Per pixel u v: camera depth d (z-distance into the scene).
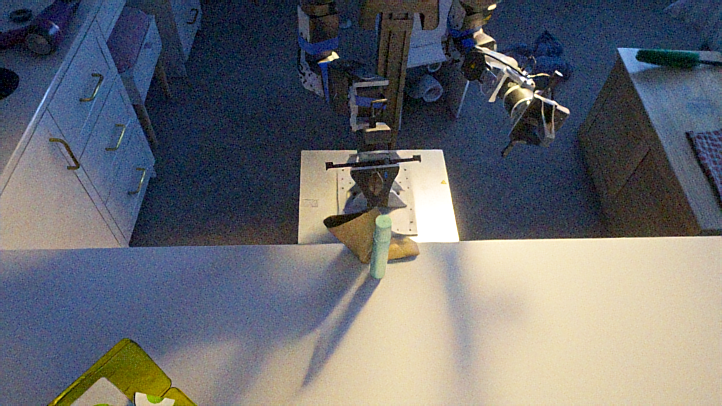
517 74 0.972
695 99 1.845
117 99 1.721
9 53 1.396
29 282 0.985
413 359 0.923
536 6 2.984
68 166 1.422
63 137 1.394
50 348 0.911
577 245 1.081
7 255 1.018
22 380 0.877
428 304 0.988
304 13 0.980
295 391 0.882
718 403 0.896
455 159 2.254
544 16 2.927
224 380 0.889
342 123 2.360
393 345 0.937
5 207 1.163
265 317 0.960
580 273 1.041
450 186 2.162
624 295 1.015
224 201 2.073
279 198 2.092
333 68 0.961
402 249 1.045
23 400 0.857
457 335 0.953
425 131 2.349
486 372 0.914
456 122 2.391
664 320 0.986
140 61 1.965
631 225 1.917
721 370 0.932
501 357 0.931
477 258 1.053
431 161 1.604
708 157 1.667
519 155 2.282
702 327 0.980
